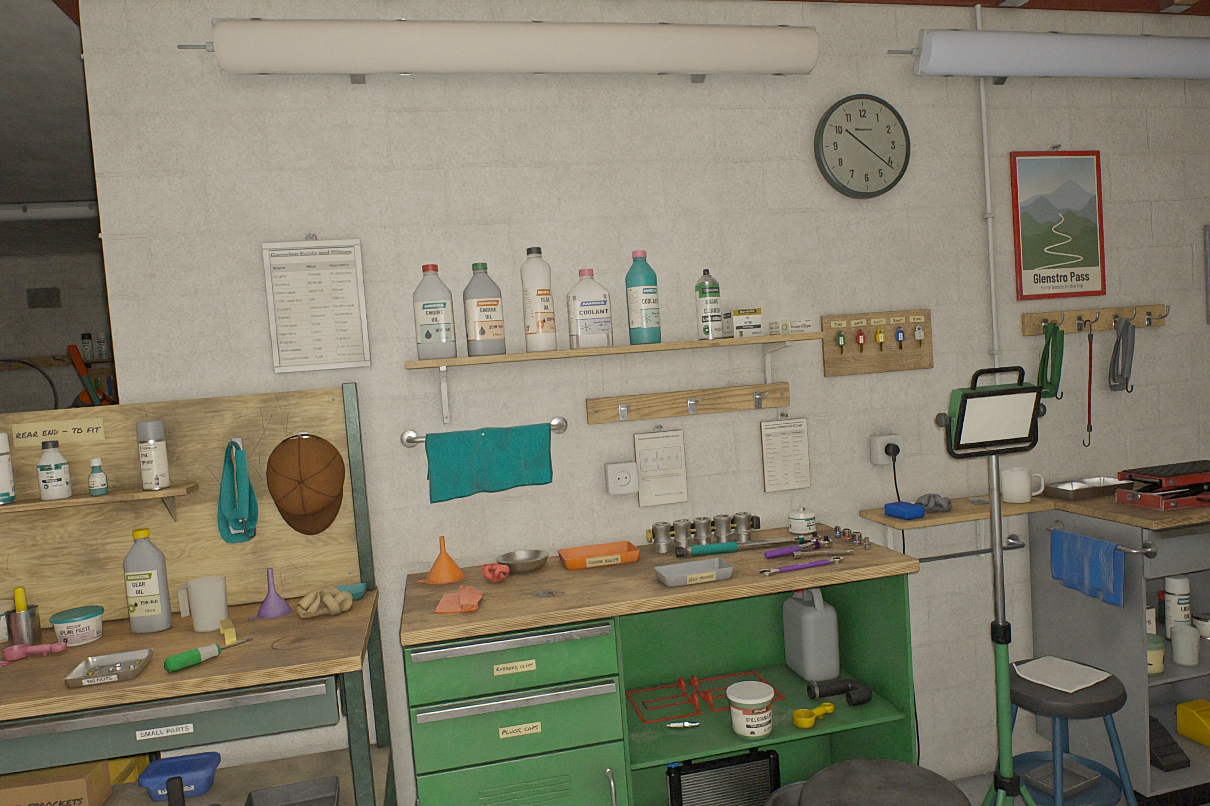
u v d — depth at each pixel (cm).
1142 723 215.9
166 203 196.5
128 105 193.7
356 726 158.8
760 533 229.0
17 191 418.8
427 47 195.5
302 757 206.2
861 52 234.3
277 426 201.0
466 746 170.7
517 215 215.0
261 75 192.7
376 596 203.4
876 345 237.6
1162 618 263.1
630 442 224.2
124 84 193.3
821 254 234.2
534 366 217.6
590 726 176.4
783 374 233.2
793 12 229.3
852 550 198.0
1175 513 213.4
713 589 178.2
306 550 203.7
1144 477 225.4
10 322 593.4
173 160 196.4
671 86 222.5
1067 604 239.4
